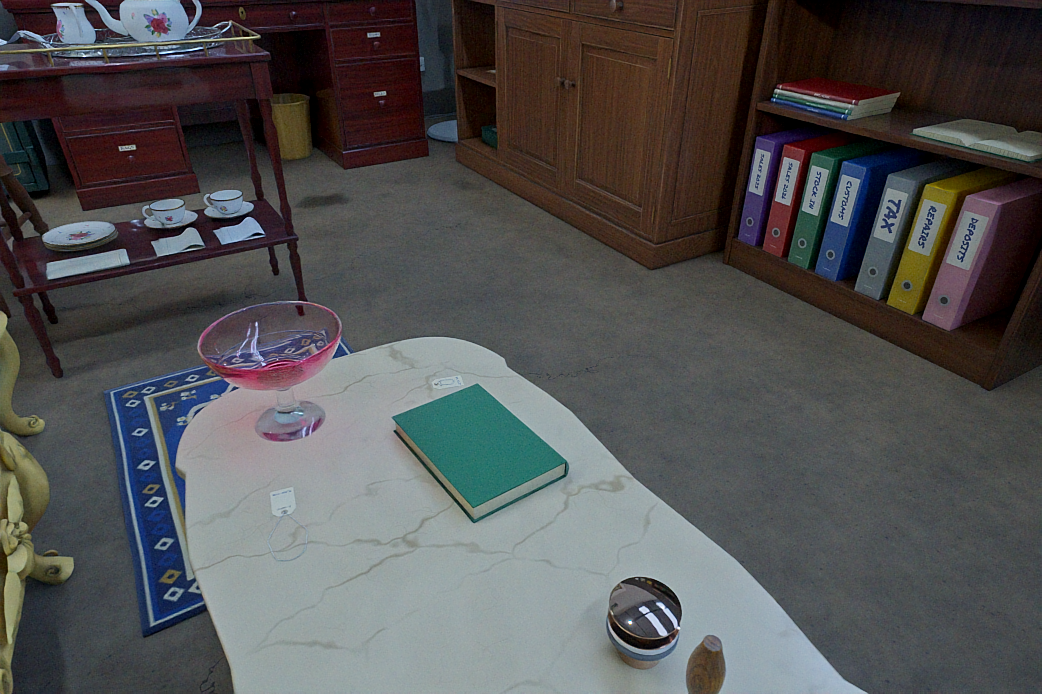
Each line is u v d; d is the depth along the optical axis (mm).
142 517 1395
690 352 1922
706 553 738
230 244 1917
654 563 727
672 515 784
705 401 1727
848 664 1125
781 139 2135
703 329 2030
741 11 2074
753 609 679
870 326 1999
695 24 2008
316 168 3348
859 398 1737
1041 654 1146
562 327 2043
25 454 1150
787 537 1350
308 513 789
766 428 1636
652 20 2069
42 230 2385
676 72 2050
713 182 2343
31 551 938
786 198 2133
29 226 2711
